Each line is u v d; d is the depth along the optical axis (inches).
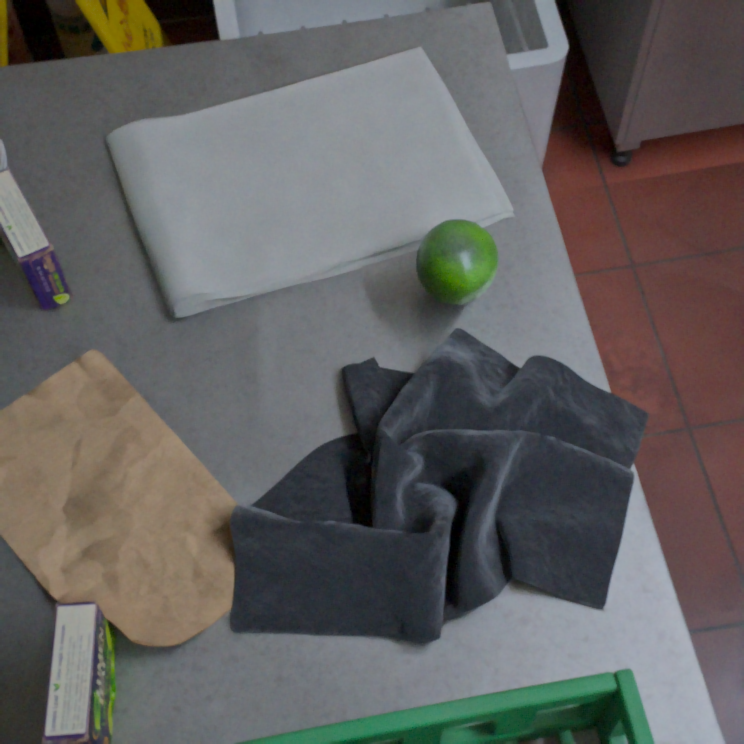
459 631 34.55
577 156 84.88
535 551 35.04
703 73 75.92
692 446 74.24
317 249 40.43
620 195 83.27
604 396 37.95
